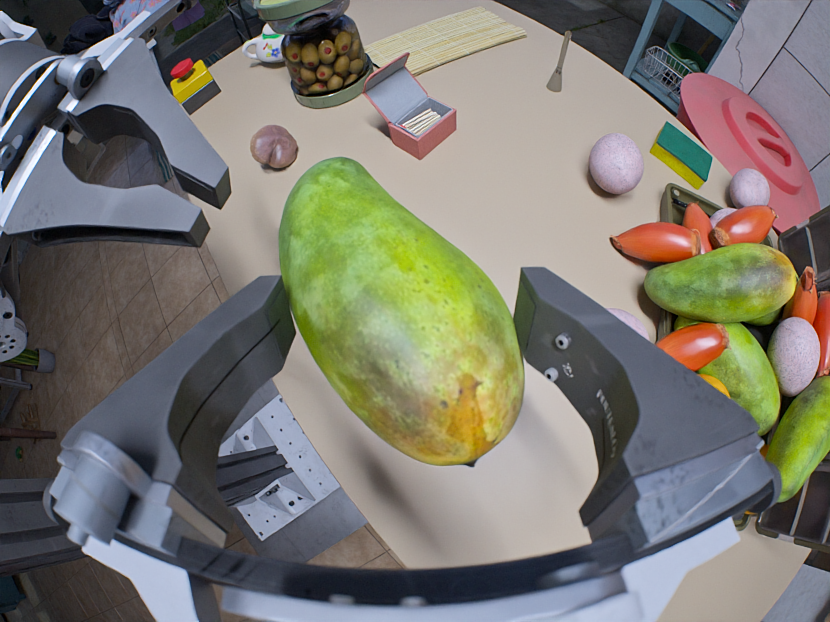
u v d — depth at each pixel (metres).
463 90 0.363
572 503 0.236
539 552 0.227
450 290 0.107
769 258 0.156
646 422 0.054
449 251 0.121
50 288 1.351
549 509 0.237
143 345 1.153
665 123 0.307
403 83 0.306
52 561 0.092
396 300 0.102
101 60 0.066
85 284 1.298
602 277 0.286
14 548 0.057
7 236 0.058
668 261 0.245
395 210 0.127
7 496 0.079
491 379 0.101
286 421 0.557
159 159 1.456
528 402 0.264
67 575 0.806
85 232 0.085
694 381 0.061
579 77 0.362
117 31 0.370
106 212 0.074
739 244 0.186
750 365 0.179
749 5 0.325
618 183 0.270
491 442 0.104
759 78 0.473
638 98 0.348
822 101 0.311
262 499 0.464
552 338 0.094
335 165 0.137
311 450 0.540
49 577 0.776
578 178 0.317
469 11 0.409
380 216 0.120
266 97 0.397
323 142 0.356
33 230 0.059
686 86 0.543
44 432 0.986
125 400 0.058
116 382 1.120
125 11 0.329
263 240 0.327
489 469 0.252
